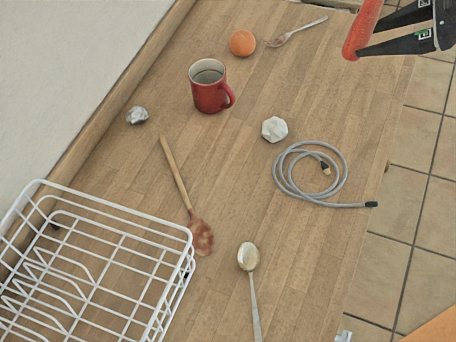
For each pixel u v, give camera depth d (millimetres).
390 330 1642
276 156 983
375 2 774
